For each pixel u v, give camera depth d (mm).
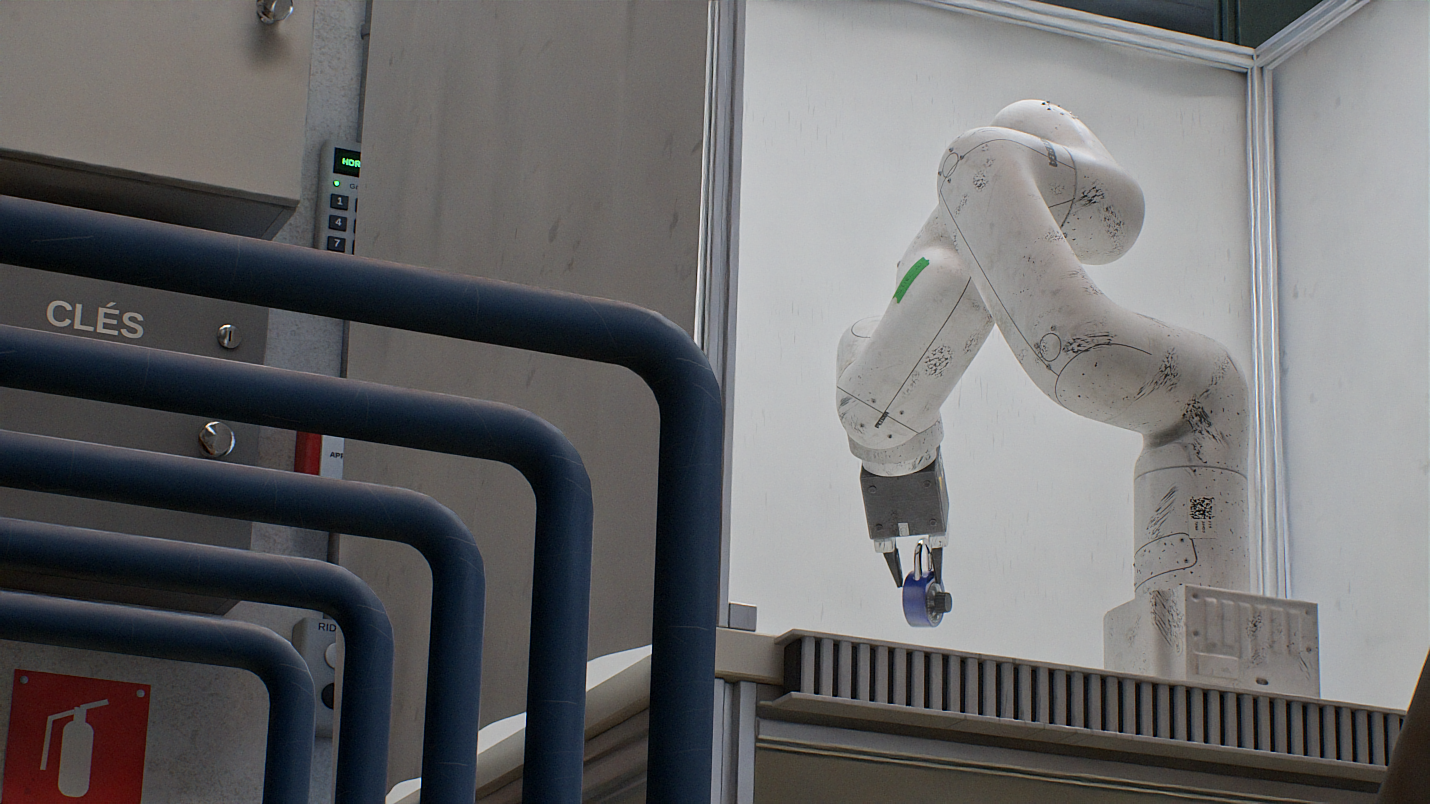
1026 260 2262
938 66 3167
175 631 1251
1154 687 2080
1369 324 3069
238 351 2864
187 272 857
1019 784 2285
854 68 3138
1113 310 2226
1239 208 3263
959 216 2333
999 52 3210
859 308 3064
